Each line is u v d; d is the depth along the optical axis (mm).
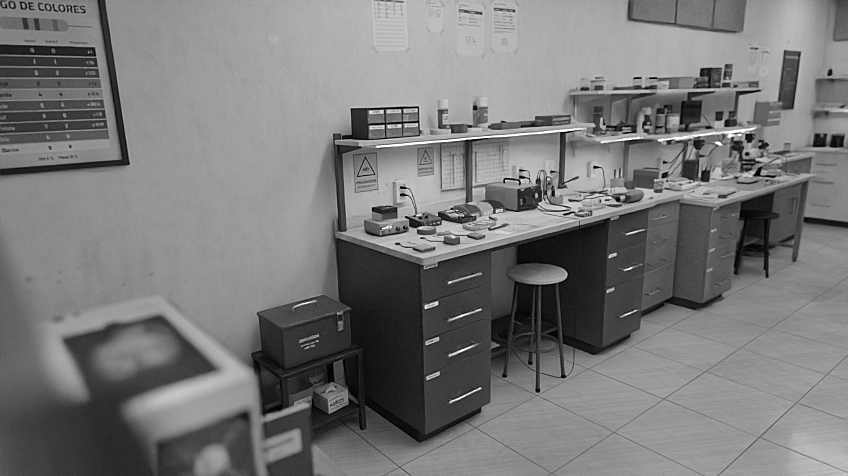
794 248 5168
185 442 689
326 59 2668
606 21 3966
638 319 3581
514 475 2363
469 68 3241
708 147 5266
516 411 2843
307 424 1118
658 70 4498
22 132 1977
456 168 3282
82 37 2040
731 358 3347
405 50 2940
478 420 2773
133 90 2180
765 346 3491
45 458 151
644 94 4116
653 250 3846
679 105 4799
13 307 316
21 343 267
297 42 2563
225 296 2557
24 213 2029
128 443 156
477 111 3093
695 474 2341
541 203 3421
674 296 4200
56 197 2082
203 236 2448
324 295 2744
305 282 2806
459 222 2917
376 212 2754
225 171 2459
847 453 2449
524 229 2763
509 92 3480
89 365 752
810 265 5070
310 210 2754
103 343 823
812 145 6811
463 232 2735
